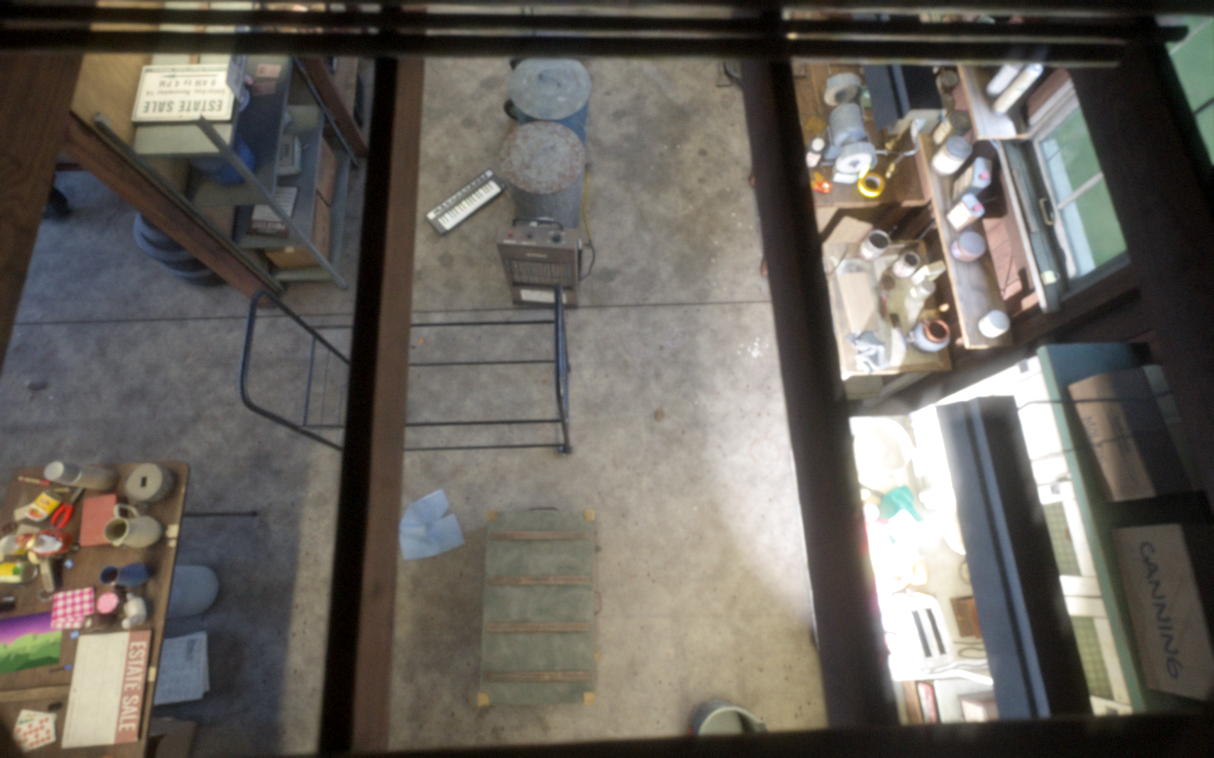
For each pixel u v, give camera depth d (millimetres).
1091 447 1776
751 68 1054
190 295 3779
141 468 2639
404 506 3425
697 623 3272
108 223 3916
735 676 3199
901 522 2596
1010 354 2566
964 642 2477
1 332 935
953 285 2550
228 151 2550
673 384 3665
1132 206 1019
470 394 3624
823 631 814
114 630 2533
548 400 3622
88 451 3484
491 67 4336
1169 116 951
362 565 731
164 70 2641
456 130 4174
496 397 3622
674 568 3353
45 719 2428
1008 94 2295
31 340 3674
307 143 3464
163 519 2668
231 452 3497
